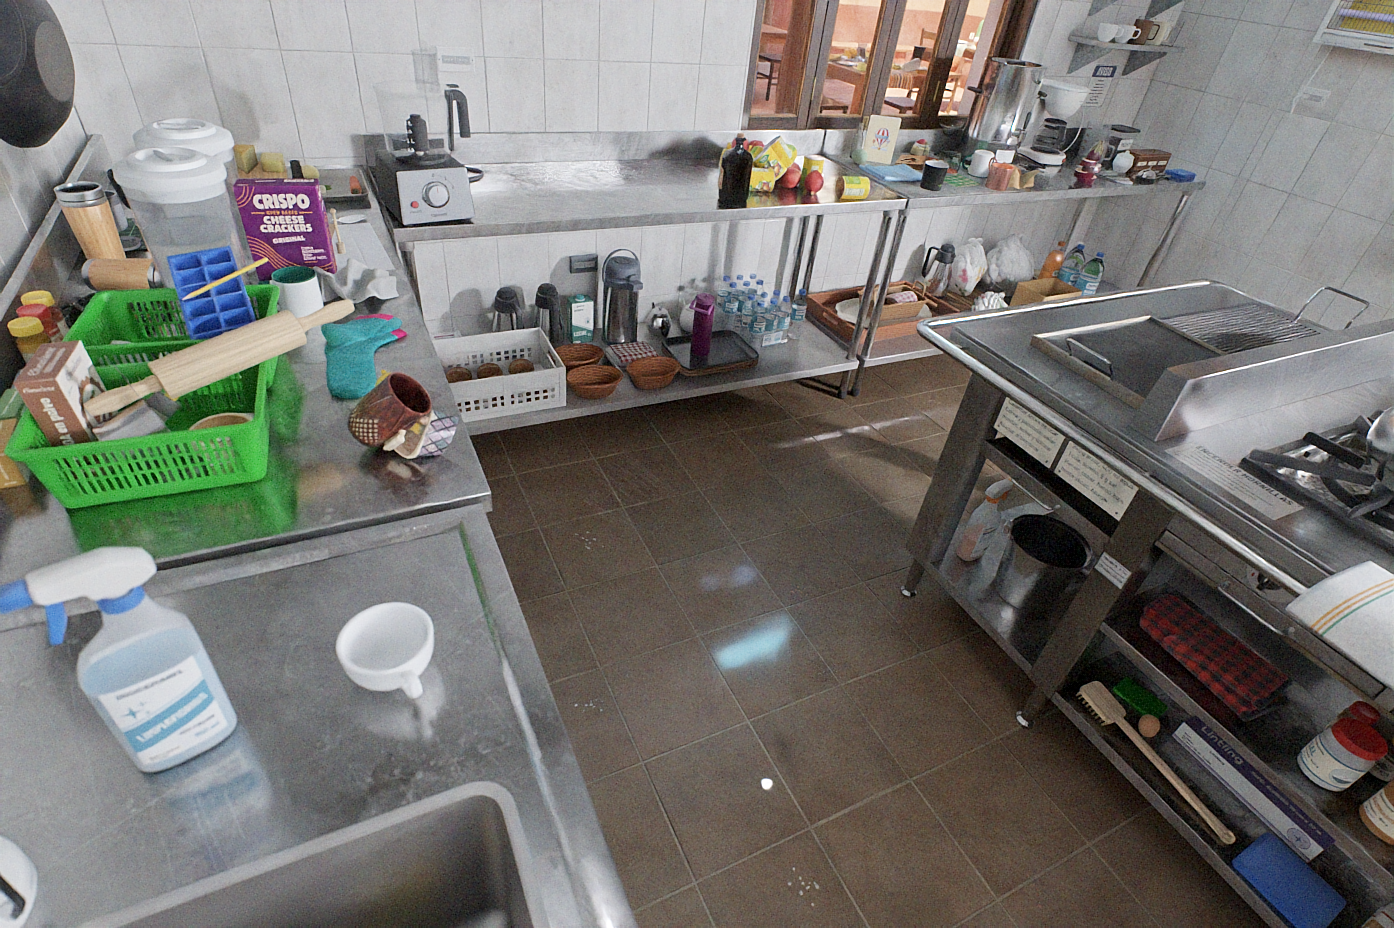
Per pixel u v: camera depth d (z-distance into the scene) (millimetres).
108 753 759
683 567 2298
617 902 681
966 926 1529
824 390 3285
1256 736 1424
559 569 2238
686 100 2751
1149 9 3469
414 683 800
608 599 2160
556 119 2585
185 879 672
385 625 883
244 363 1120
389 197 2000
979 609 1993
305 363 1380
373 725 813
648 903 1507
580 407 2615
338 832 718
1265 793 1557
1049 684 1805
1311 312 3329
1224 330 1935
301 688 842
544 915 677
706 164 2804
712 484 2654
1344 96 3077
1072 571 1869
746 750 1807
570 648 2003
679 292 3243
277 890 707
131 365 1115
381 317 1507
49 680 819
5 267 1377
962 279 3715
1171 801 1584
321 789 751
